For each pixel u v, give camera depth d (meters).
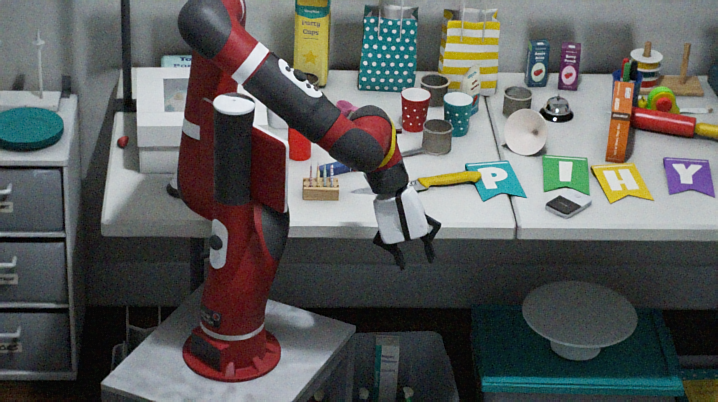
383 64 4.423
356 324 4.884
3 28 4.474
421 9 4.514
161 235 3.907
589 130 4.340
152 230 3.899
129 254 4.840
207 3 3.473
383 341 4.450
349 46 4.556
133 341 4.502
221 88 3.685
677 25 4.580
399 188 3.689
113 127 4.257
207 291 3.698
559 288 4.427
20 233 4.371
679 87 4.531
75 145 4.501
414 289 4.935
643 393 4.270
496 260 4.920
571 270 4.933
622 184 4.104
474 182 4.080
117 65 4.545
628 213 4.010
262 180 3.553
